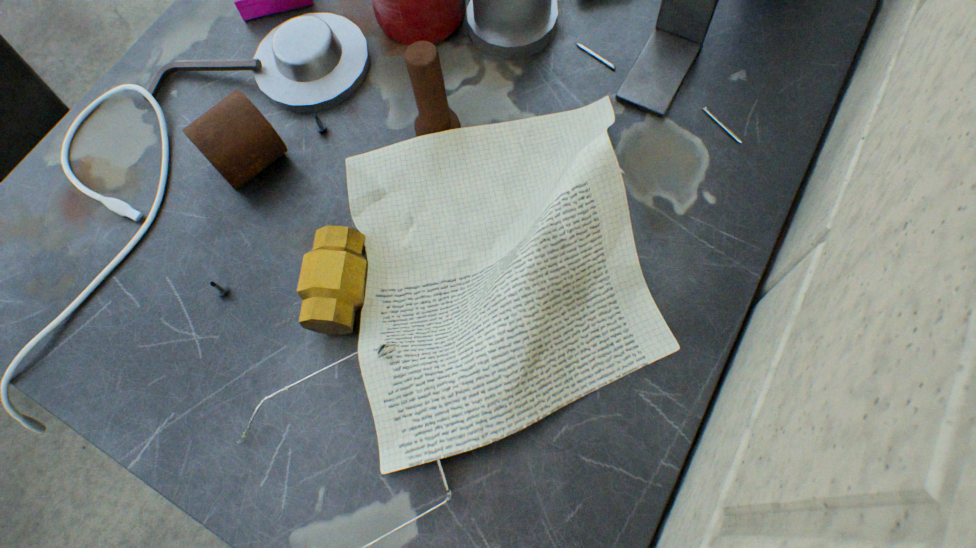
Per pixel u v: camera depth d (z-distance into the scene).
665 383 0.489
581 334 0.497
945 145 0.272
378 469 0.477
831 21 0.621
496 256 0.535
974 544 0.137
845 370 0.260
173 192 0.593
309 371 0.512
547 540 0.449
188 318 0.539
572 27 0.641
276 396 0.506
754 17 0.630
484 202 0.564
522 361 0.461
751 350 0.451
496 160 0.581
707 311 0.510
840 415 0.243
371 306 0.521
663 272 0.526
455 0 0.607
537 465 0.470
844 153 0.467
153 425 0.503
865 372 0.239
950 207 0.236
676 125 0.584
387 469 0.460
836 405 0.251
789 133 0.573
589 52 0.624
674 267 0.527
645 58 0.609
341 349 0.518
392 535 0.458
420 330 0.505
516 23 0.595
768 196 0.548
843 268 0.330
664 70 0.601
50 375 0.526
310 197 0.580
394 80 0.629
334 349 0.518
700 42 0.608
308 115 0.619
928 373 0.193
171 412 0.506
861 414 0.225
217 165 0.534
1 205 0.600
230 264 0.557
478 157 0.583
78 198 0.597
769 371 0.376
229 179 0.546
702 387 0.485
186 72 0.652
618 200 0.499
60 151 0.622
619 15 0.643
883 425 0.205
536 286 0.476
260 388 0.509
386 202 0.566
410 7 0.586
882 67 0.483
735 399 0.426
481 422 0.452
